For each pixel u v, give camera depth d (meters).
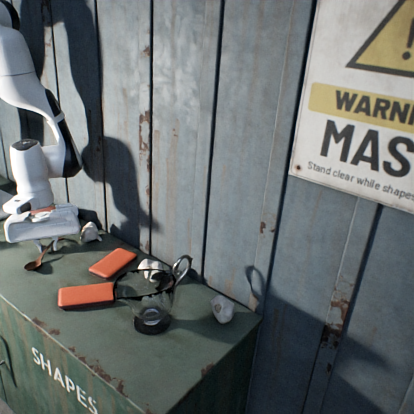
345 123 0.769
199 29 0.908
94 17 1.083
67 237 1.323
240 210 1.004
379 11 0.676
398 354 0.870
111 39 1.080
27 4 1.246
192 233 1.123
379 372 0.913
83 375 0.931
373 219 0.801
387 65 0.695
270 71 0.838
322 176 0.832
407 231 0.775
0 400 1.931
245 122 0.914
